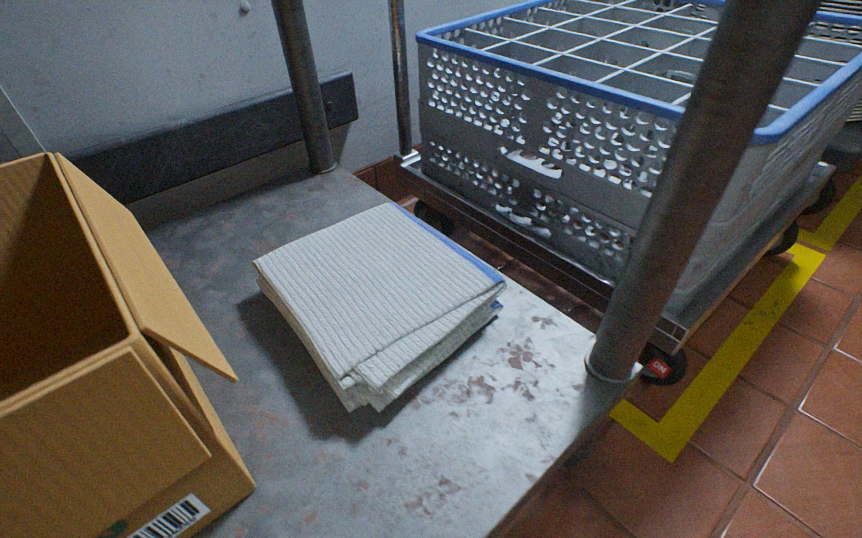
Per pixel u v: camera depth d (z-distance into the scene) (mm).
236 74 665
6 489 200
